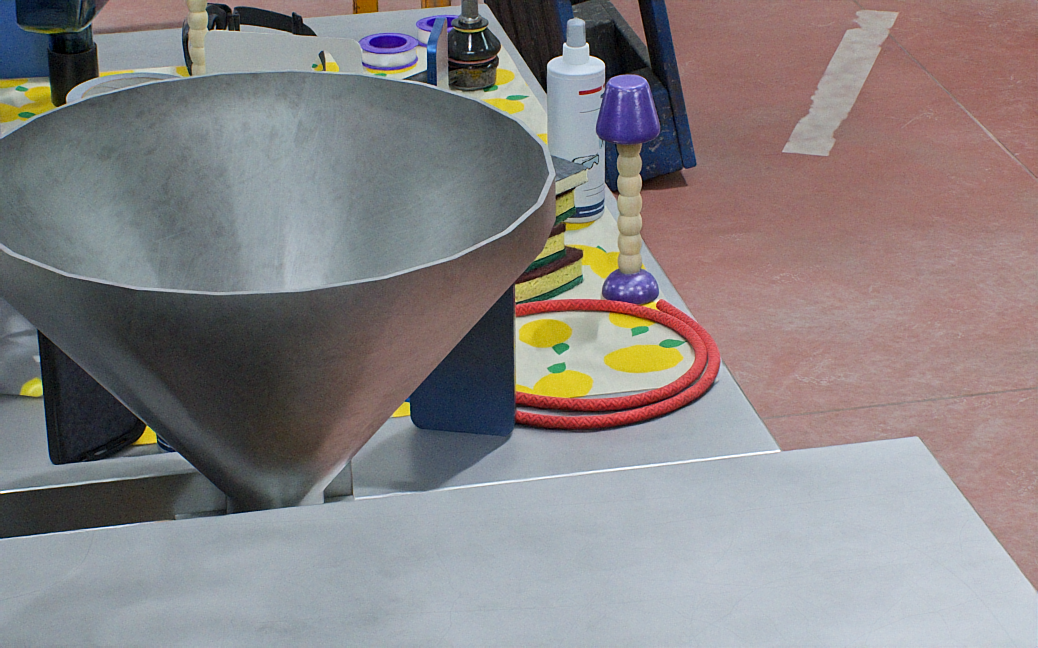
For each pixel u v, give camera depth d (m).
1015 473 3.693
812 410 3.857
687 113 4.852
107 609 1.150
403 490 1.874
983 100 4.896
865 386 3.921
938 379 3.938
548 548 1.191
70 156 1.569
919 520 1.210
